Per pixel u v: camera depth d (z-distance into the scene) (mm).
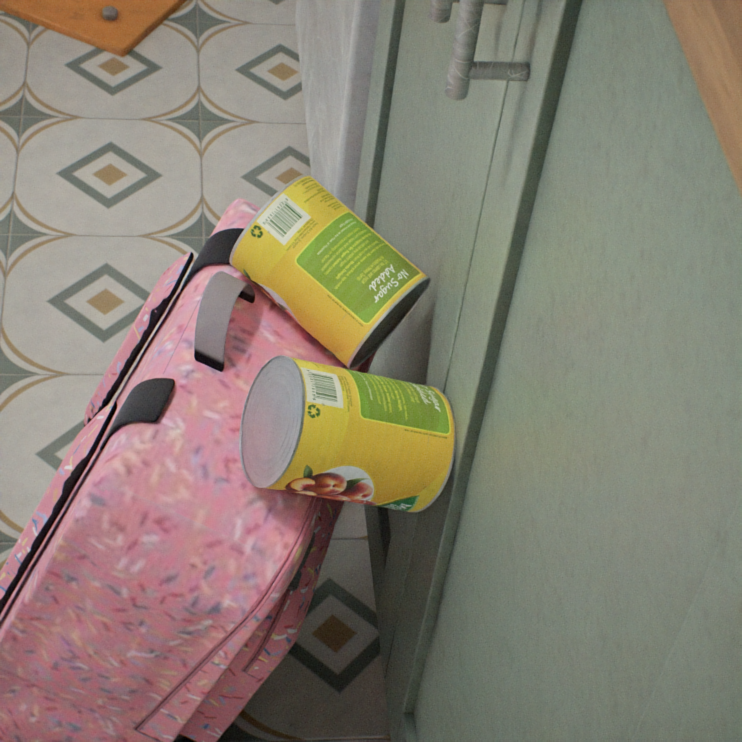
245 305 973
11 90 1767
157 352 954
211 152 1726
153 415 893
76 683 991
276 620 1001
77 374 1473
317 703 1249
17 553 985
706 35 400
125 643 943
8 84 1774
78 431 1423
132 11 1880
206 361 929
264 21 1916
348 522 1382
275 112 1789
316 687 1259
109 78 1802
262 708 1241
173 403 908
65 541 890
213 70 1834
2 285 1545
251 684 1034
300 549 889
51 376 1467
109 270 1576
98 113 1754
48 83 1783
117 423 902
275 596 889
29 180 1661
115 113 1757
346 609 1316
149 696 986
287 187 943
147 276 1576
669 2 429
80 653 964
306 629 1298
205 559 884
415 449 869
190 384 919
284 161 1728
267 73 1841
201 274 997
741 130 376
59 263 1576
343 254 931
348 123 1290
